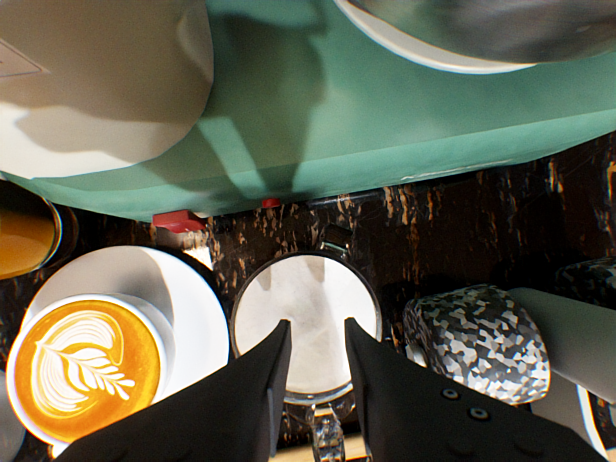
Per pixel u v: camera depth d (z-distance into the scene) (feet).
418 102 0.576
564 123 0.594
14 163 0.504
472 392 0.238
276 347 0.343
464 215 0.906
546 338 0.670
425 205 0.903
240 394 0.247
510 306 0.681
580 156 0.923
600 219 0.919
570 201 0.918
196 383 0.269
